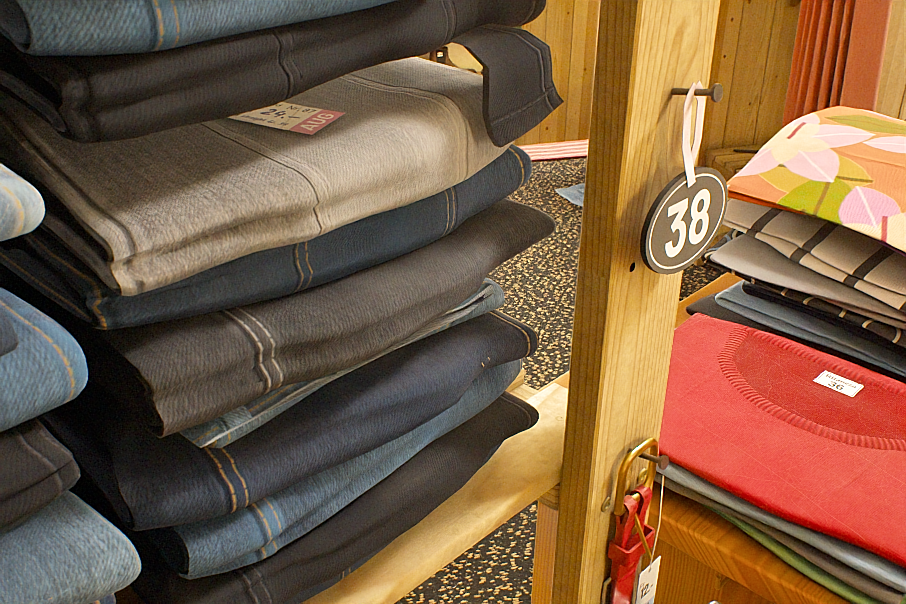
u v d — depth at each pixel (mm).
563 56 4374
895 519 590
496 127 381
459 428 468
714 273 3652
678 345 767
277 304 361
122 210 320
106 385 350
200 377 328
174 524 360
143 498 354
